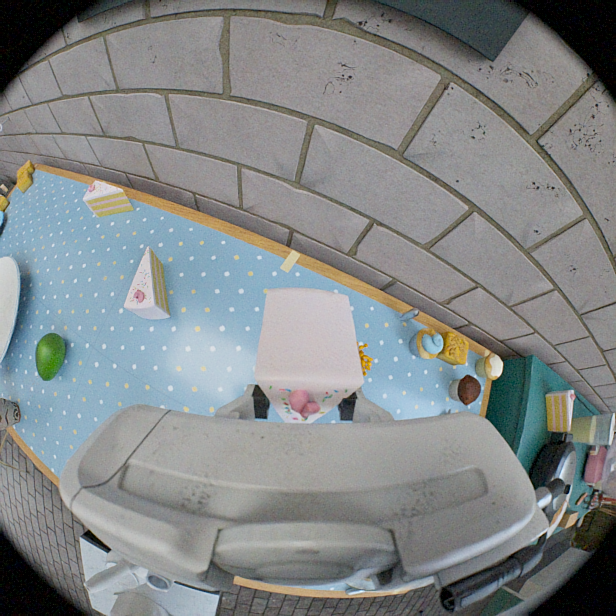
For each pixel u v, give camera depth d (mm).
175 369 368
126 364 349
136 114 259
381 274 490
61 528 522
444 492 62
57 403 286
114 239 403
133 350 359
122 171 435
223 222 462
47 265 347
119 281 384
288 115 236
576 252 191
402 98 169
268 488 67
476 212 256
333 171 300
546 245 222
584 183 117
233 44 147
